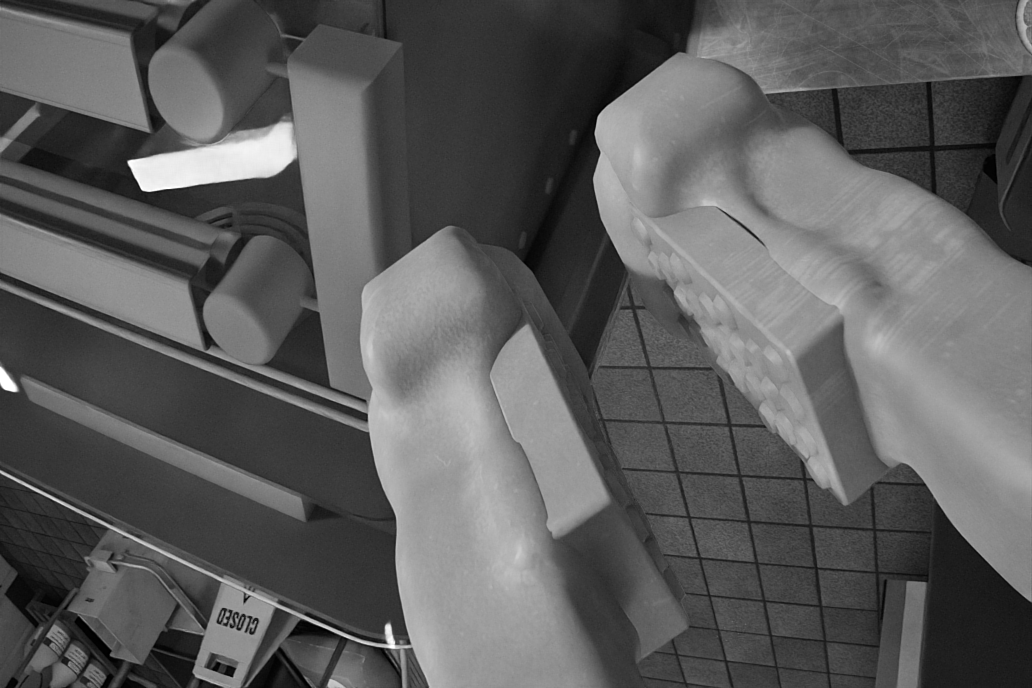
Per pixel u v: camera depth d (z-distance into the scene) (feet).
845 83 1.824
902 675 6.791
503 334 0.291
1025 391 0.189
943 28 1.675
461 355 0.289
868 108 4.980
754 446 6.986
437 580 0.244
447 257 0.294
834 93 5.012
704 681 9.443
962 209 5.137
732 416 6.869
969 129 4.822
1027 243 4.556
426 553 0.253
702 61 0.296
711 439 7.105
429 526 0.260
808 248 0.247
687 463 7.376
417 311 0.288
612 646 0.214
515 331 0.293
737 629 8.621
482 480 0.257
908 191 0.249
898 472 6.618
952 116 4.815
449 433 0.285
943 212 0.238
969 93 4.697
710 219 0.280
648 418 7.206
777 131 0.291
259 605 9.305
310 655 10.389
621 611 0.248
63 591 15.532
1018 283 0.211
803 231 0.255
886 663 6.907
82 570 14.371
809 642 8.360
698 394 6.853
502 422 0.270
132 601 9.831
